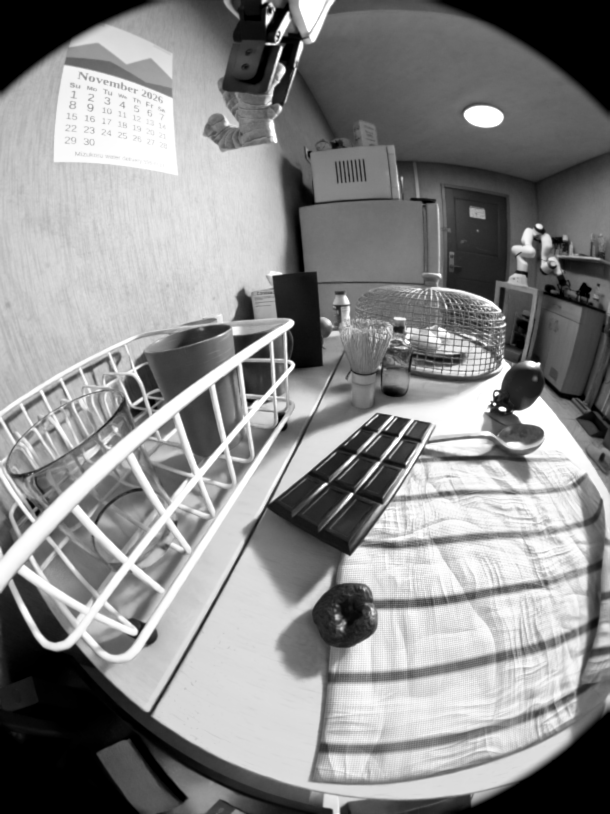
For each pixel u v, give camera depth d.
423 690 0.063
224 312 0.558
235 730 0.053
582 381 1.280
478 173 1.566
